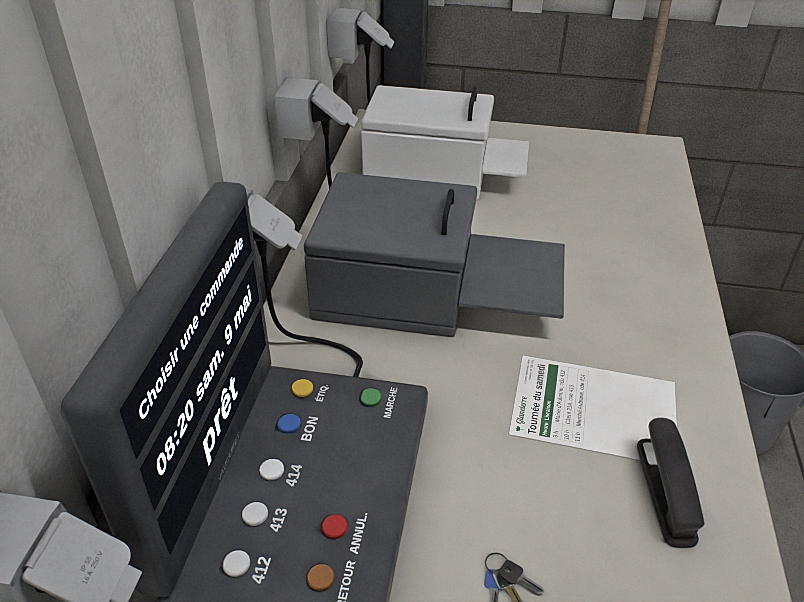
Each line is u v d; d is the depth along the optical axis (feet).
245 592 2.490
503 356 3.517
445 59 6.650
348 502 2.761
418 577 2.661
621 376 3.424
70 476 2.309
